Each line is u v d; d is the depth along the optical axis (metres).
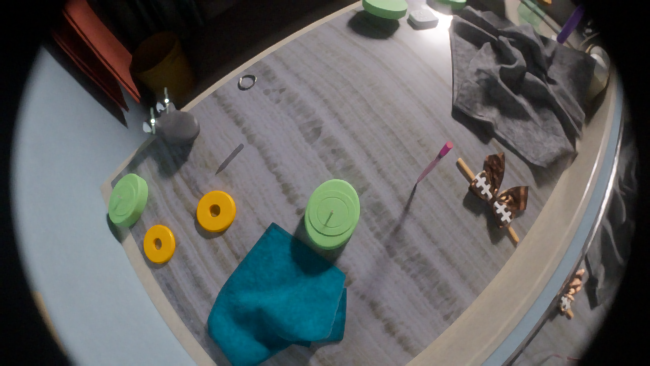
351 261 0.364
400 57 0.461
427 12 0.484
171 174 0.408
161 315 0.342
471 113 0.411
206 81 1.499
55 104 0.347
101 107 0.620
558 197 0.362
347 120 0.424
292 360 0.324
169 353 0.287
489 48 0.450
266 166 0.406
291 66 0.459
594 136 0.347
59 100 0.369
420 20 0.475
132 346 0.231
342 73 0.451
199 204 0.385
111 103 0.731
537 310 0.225
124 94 0.960
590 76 0.383
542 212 0.370
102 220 0.359
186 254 0.371
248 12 1.677
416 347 0.323
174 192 0.399
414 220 0.377
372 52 0.465
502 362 0.200
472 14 0.471
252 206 0.390
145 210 0.392
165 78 1.221
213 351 0.327
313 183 0.397
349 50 0.467
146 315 0.309
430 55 0.463
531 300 0.242
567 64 0.437
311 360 0.324
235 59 1.538
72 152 0.360
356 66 0.455
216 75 1.508
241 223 0.383
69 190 0.301
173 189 0.400
